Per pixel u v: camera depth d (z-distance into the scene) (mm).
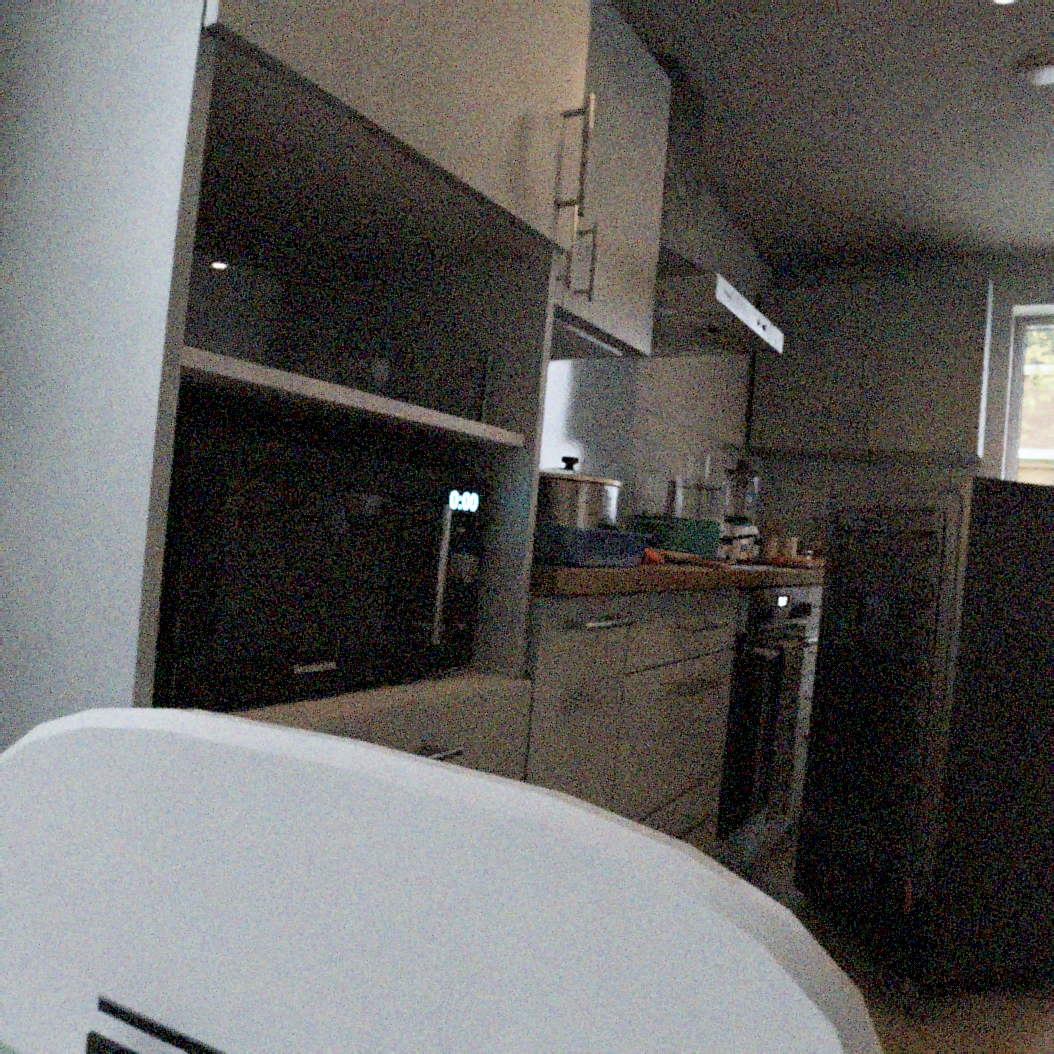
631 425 2711
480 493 1133
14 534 778
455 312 1231
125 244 697
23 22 839
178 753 261
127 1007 251
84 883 266
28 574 759
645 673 1474
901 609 1893
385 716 888
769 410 3660
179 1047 241
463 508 1102
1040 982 1823
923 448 3304
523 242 1115
